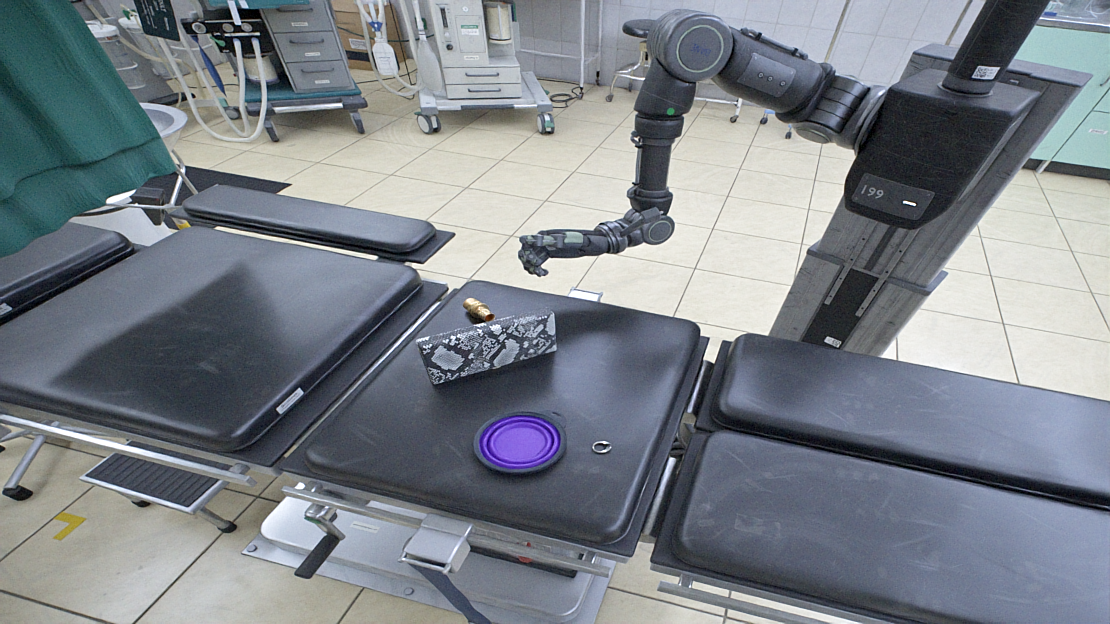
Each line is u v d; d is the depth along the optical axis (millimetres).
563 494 685
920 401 840
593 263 2452
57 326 849
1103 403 859
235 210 1138
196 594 1328
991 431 805
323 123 3380
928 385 865
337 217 1142
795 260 2558
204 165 2901
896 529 677
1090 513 710
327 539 819
